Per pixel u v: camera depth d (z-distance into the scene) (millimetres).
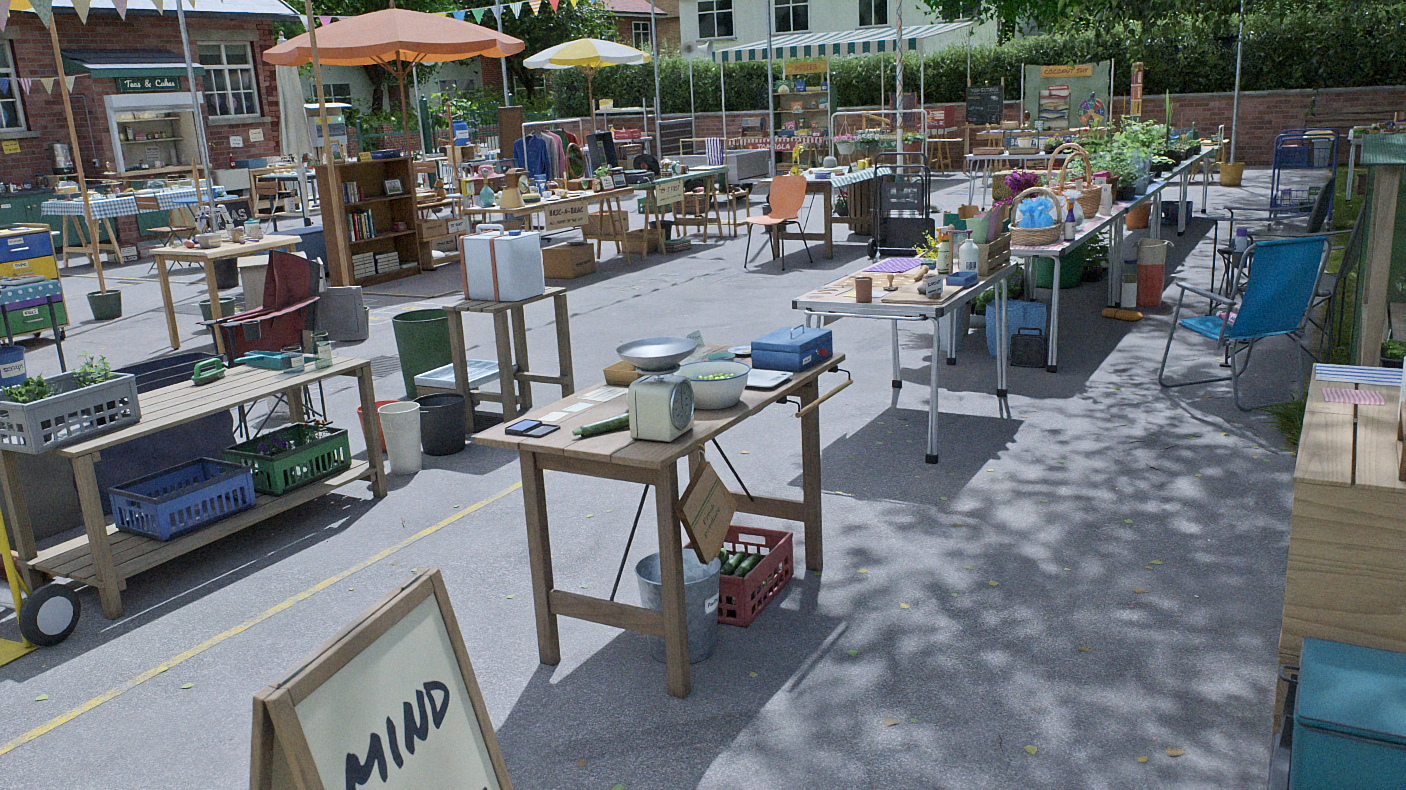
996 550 4000
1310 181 14882
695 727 2998
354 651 1938
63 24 14518
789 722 2998
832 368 3759
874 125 20272
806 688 3160
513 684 3265
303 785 1777
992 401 5793
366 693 1954
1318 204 6923
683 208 12704
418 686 2087
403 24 10384
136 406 3950
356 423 6003
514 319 5984
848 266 10140
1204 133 17699
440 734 2121
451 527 4481
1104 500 4404
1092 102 15909
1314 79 17149
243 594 3965
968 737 2888
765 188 17896
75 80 14432
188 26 16056
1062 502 4407
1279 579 3665
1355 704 2057
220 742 3045
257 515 4323
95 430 3819
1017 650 3306
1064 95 16134
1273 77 17295
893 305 4784
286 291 5789
